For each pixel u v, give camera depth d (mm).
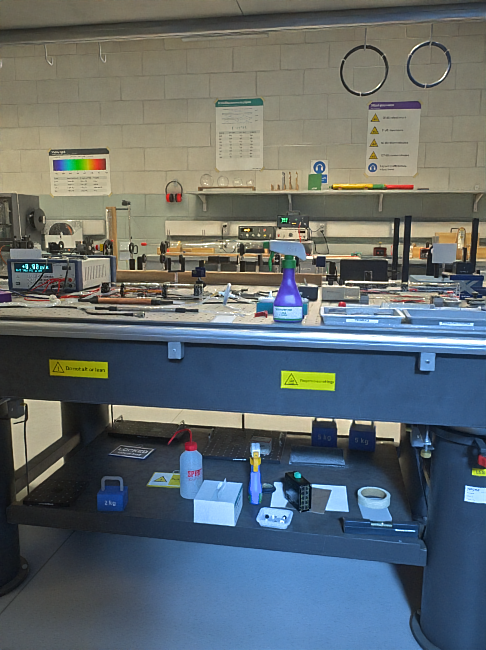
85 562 1845
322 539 1512
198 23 1933
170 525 1584
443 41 4386
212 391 1271
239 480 1862
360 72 4527
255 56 4645
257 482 1693
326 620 1579
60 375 1330
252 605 1640
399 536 1526
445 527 1400
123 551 1910
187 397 1284
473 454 1332
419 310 1314
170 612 1607
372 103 4548
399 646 1482
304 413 1243
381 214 4682
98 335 1260
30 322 1296
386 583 1746
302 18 1876
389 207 4662
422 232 4602
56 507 1673
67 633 1521
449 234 4318
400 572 1803
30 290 1801
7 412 1667
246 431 2264
